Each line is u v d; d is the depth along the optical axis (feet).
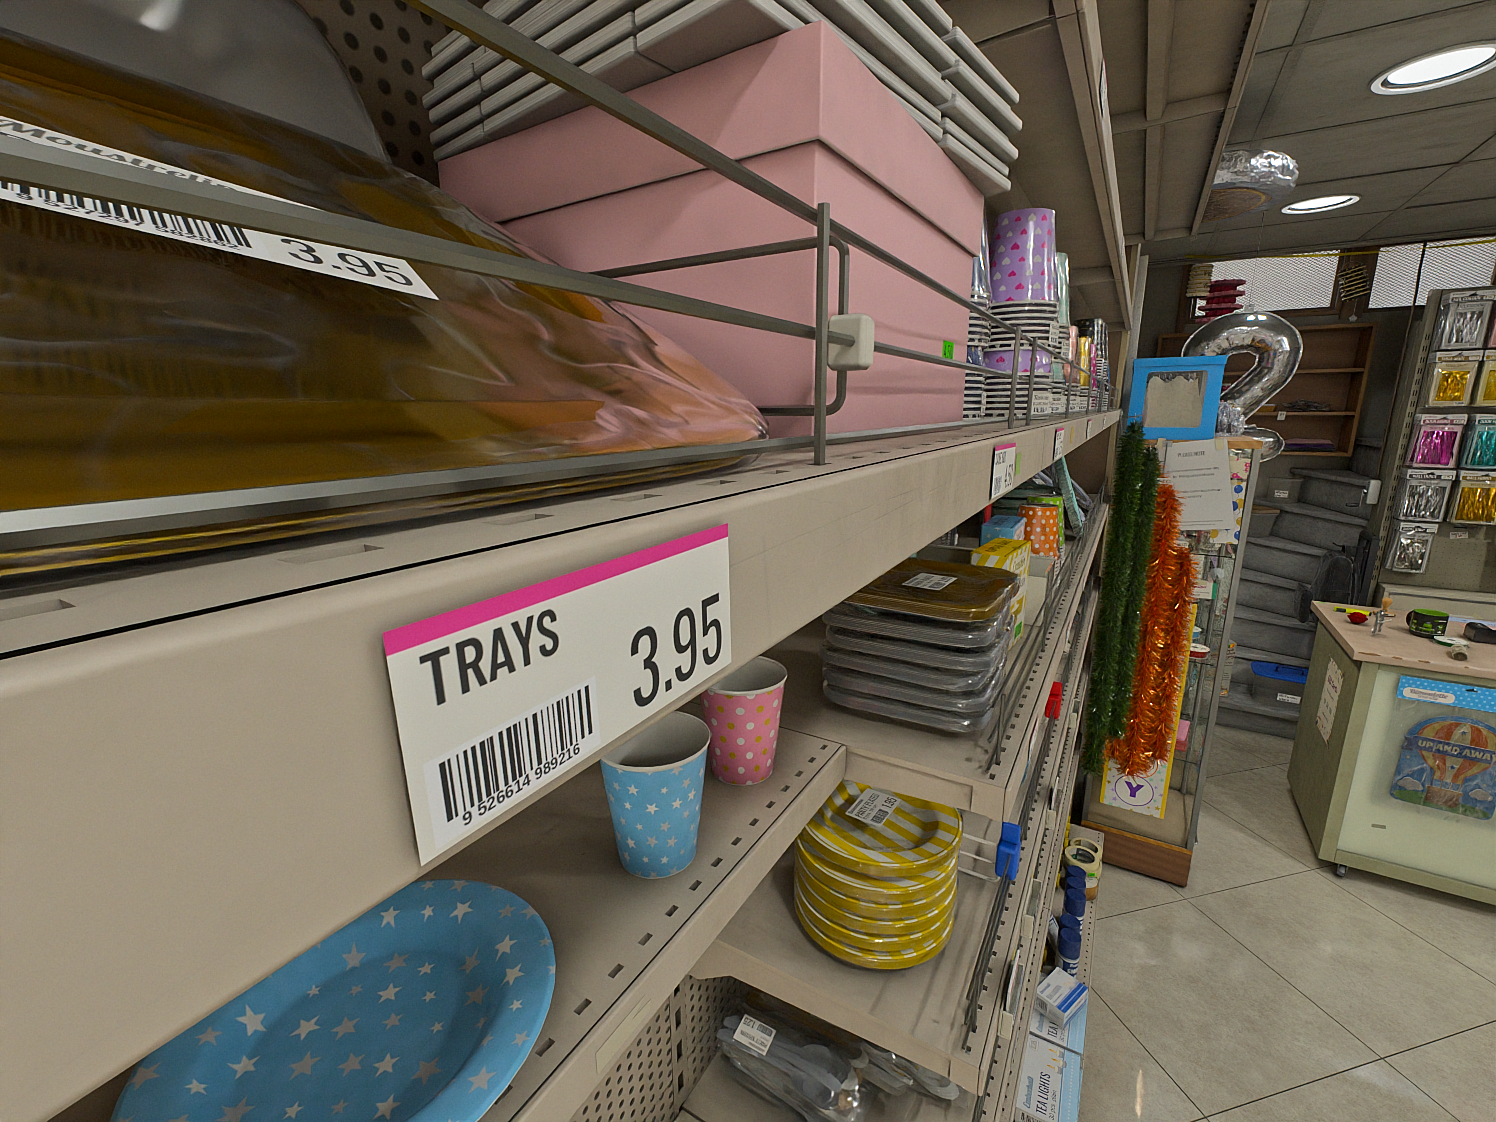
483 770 0.219
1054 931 5.990
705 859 1.429
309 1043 1.019
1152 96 3.470
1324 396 13.177
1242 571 12.968
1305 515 12.432
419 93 1.304
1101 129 1.830
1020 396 2.216
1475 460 9.410
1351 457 13.082
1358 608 8.799
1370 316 12.609
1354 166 6.915
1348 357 12.876
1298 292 13.149
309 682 0.172
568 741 0.253
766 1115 2.642
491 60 0.923
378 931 1.198
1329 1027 5.998
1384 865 7.616
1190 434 6.818
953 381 1.283
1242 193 5.376
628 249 0.905
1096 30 1.460
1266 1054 5.755
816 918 2.277
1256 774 10.097
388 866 0.198
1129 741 7.295
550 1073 0.991
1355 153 6.542
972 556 2.507
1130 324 6.294
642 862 1.359
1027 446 1.252
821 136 0.717
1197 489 6.843
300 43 0.835
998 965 2.245
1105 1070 5.631
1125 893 7.667
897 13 0.860
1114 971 6.613
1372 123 5.833
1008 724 1.976
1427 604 10.006
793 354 0.797
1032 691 2.252
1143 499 6.549
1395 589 10.154
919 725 2.020
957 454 0.768
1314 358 13.141
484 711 0.217
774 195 0.467
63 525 0.172
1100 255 3.729
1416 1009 6.167
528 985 1.058
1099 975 6.569
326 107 0.829
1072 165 2.324
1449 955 6.765
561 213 0.960
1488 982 6.446
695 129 0.798
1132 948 6.891
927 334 1.120
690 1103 2.690
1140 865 7.927
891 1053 2.890
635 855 1.358
